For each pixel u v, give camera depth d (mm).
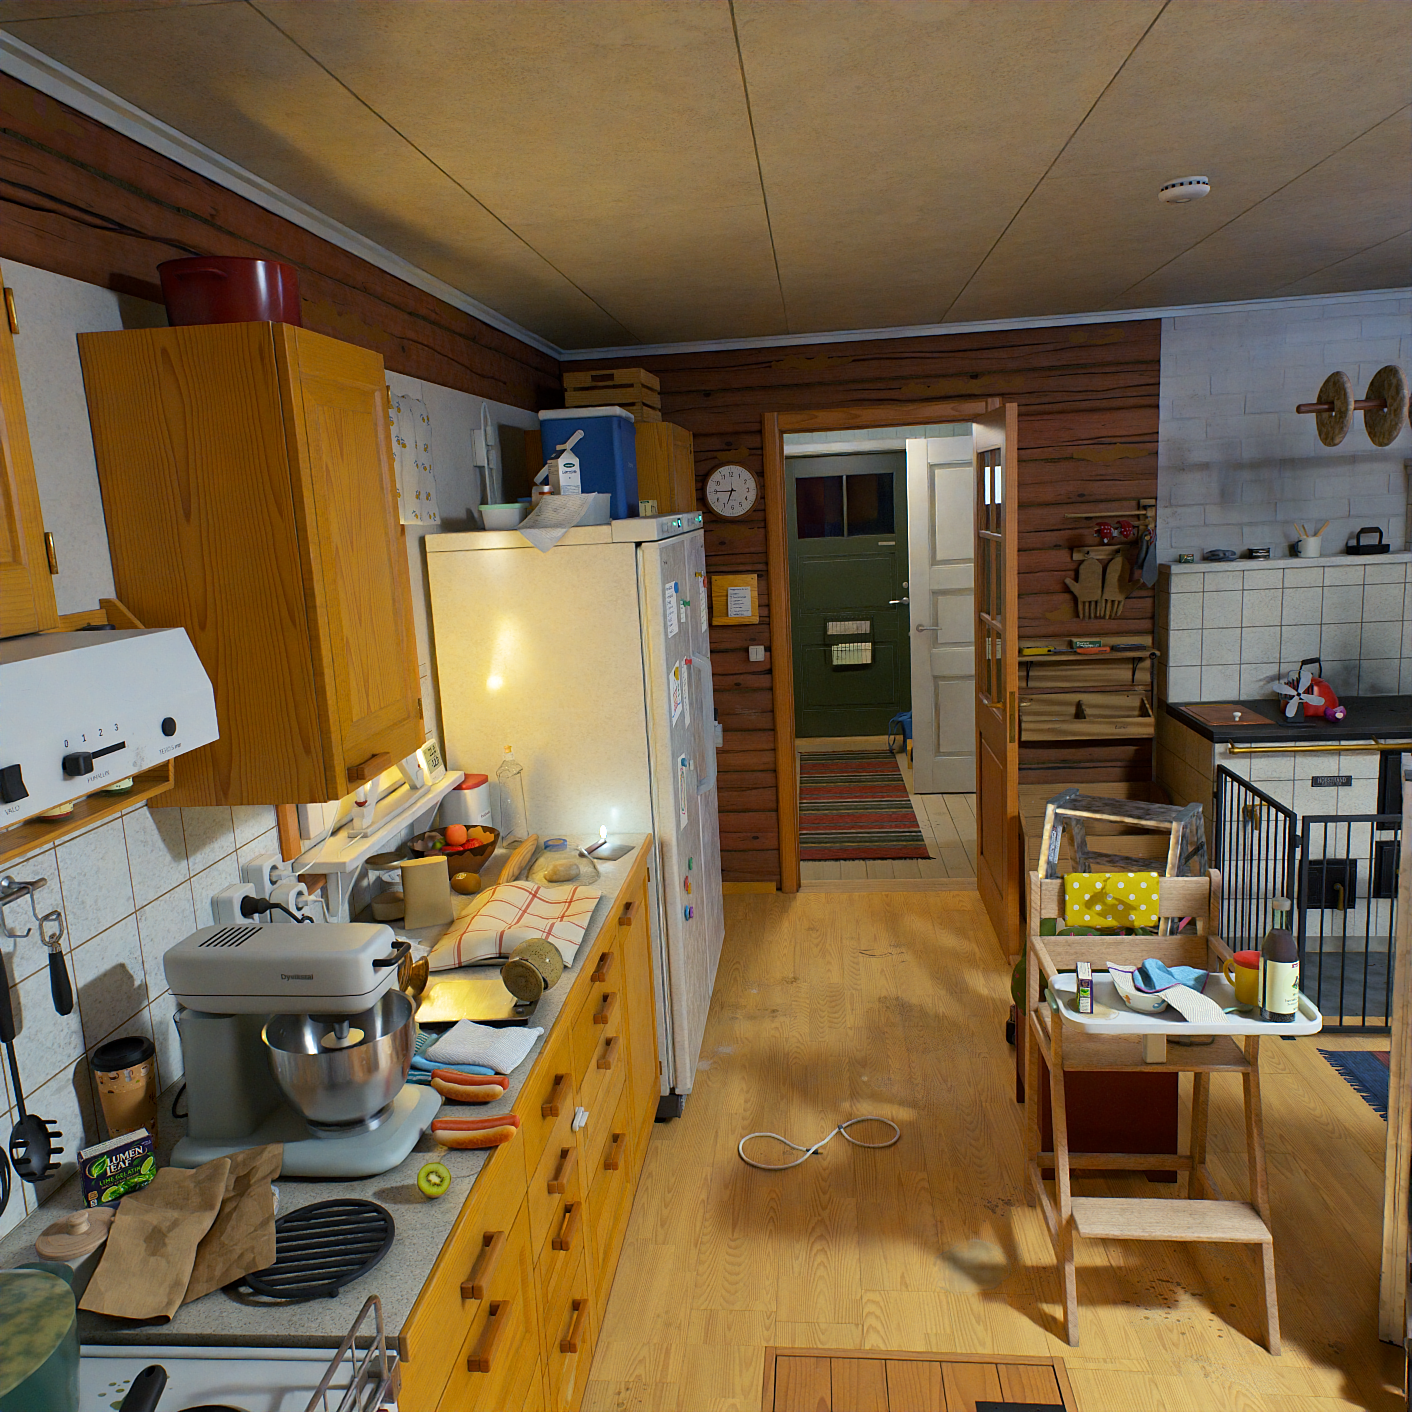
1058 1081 2445
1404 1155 2279
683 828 3306
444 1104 1751
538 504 3254
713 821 4174
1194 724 4363
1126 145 2317
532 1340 1837
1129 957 2651
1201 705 4595
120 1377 1258
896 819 6225
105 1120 1696
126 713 1003
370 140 2029
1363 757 4129
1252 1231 2330
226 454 1697
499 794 3166
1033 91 1964
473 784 2989
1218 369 4600
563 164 2223
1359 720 4212
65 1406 1144
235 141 2003
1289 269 3893
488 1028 1958
